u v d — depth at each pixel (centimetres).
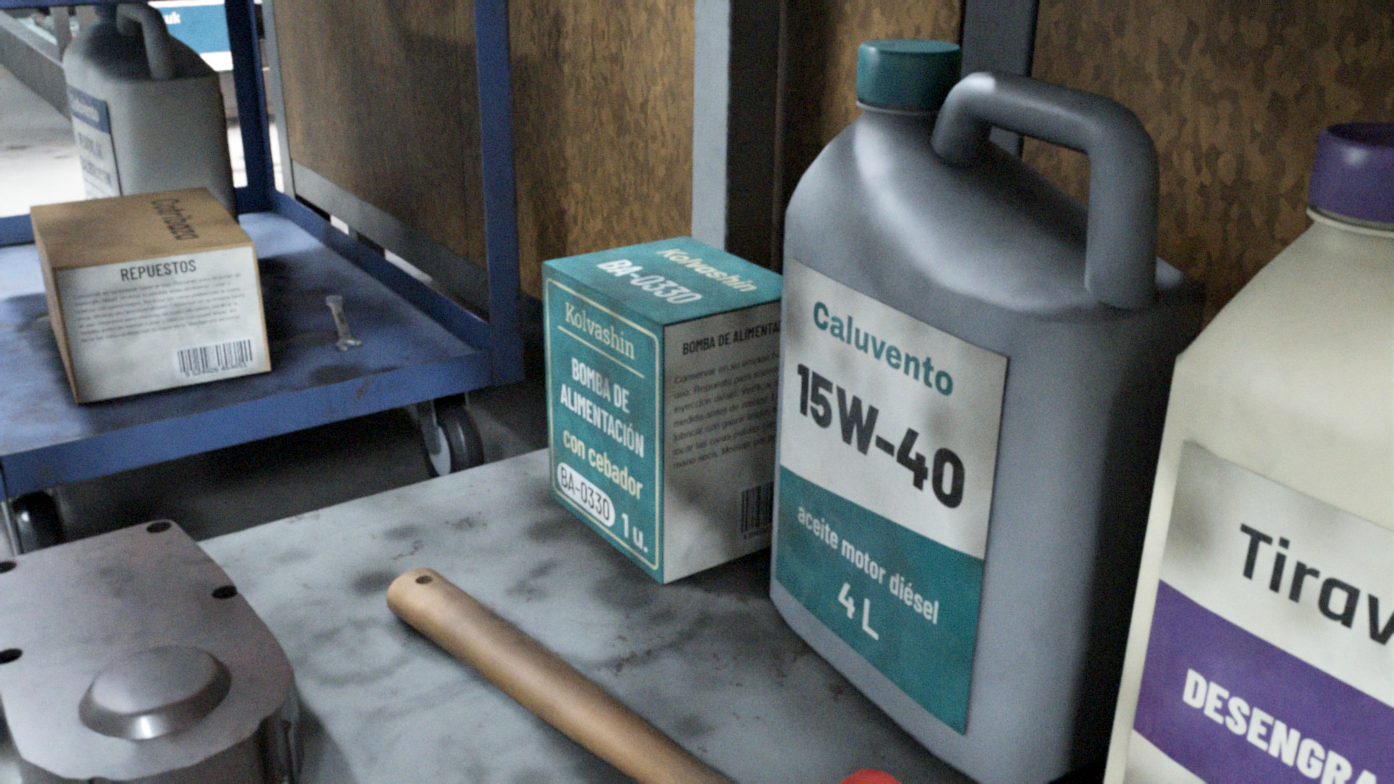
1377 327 36.5
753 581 69.8
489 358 112.5
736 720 58.7
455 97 127.4
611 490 72.0
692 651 63.7
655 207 101.1
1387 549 35.6
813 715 59.1
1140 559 51.9
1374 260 38.3
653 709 59.4
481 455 116.7
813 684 61.3
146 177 131.5
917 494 53.0
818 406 58.4
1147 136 46.0
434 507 77.2
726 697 60.3
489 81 103.6
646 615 66.6
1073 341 45.9
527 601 67.7
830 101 81.4
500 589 68.8
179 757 48.9
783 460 62.4
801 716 59.0
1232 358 39.0
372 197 152.4
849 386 55.9
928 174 52.9
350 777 54.8
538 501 78.1
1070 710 53.1
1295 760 39.6
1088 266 47.8
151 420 105.6
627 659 63.0
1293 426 37.3
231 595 60.4
